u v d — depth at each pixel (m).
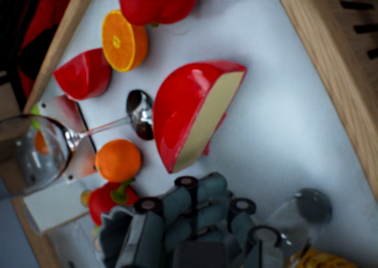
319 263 0.242
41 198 0.585
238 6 0.259
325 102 0.229
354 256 0.244
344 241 0.248
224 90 0.268
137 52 0.332
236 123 0.299
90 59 0.390
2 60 0.607
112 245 0.397
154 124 0.319
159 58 0.352
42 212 0.566
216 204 0.179
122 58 0.351
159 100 0.301
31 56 0.615
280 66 0.248
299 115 0.248
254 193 0.307
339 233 0.250
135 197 0.460
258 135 0.284
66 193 0.612
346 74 0.194
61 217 0.573
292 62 0.239
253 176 0.302
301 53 0.232
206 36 0.294
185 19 0.307
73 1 0.418
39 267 1.098
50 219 0.563
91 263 0.777
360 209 0.230
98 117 0.501
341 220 0.245
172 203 0.151
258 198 0.305
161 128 0.310
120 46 0.346
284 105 0.256
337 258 0.240
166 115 0.297
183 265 0.075
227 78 0.255
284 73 0.247
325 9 0.206
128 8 0.251
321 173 0.248
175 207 0.151
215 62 0.261
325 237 0.261
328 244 0.260
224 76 0.249
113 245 0.398
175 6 0.255
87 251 0.768
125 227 0.402
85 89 0.415
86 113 0.530
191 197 0.163
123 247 0.127
